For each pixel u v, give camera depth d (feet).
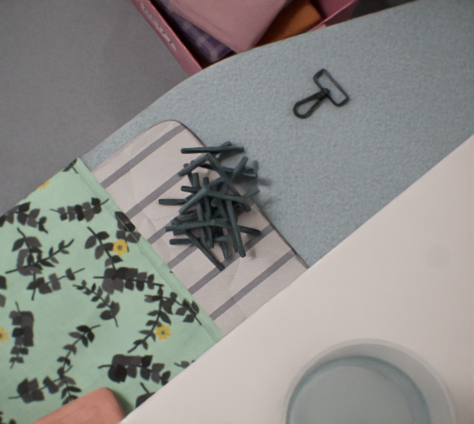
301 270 3.270
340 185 3.338
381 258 1.673
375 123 3.386
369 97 3.407
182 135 3.379
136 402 3.174
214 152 3.301
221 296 3.251
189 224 3.184
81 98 6.465
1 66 6.523
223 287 3.257
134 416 1.619
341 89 3.397
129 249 3.287
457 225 1.684
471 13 3.473
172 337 3.219
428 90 3.410
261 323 1.651
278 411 1.618
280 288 3.255
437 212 1.690
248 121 3.394
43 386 3.190
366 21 3.471
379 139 3.373
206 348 3.210
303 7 6.251
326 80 3.424
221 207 3.207
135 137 3.382
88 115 6.438
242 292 3.253
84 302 3.250
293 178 3.346
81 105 6.454
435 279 1.664
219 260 3.278
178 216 3.313
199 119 3.398
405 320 1.649
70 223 3.312
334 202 3.325
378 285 1.663
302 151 3.367
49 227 3.310
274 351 1.640
